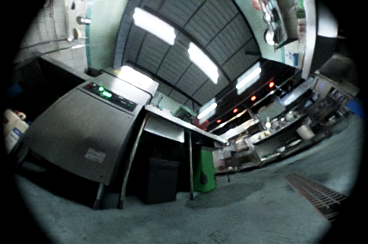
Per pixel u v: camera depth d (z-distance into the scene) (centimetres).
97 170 19.1
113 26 53.7
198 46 173.8
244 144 193.9
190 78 277.9
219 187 73.7
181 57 210.8
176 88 291.6
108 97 41.1
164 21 113.1
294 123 84.1
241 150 191.8
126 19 63.5
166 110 188.6
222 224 13.8
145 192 36.9
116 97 46.4
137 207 24.9
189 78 280.5
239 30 114.7
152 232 10.2
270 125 145.3
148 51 184.4
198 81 288.3
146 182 41.9
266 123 193.3
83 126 22.0
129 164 37.3
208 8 79.9
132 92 61.9
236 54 183.5
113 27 55.5
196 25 124.7
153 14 87.4
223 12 81.5
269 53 77.8
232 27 112.5
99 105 34.0
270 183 32.4
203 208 30.5
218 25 116.9
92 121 27.2
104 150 26.6
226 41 153.4
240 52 174.1
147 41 154.9
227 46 166.3
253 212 13.9
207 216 21.6
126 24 75.1
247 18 49.0
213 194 53.5
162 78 265.9
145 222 14.8
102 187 17.6
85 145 19.7
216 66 233.4
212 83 292.0
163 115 75.1
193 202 40.9
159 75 262.0
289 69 140.0
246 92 312.5
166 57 208.6
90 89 31.0
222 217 18.4
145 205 29.7
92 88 32.5
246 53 151.5
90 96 30.2
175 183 54.3
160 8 78.6
